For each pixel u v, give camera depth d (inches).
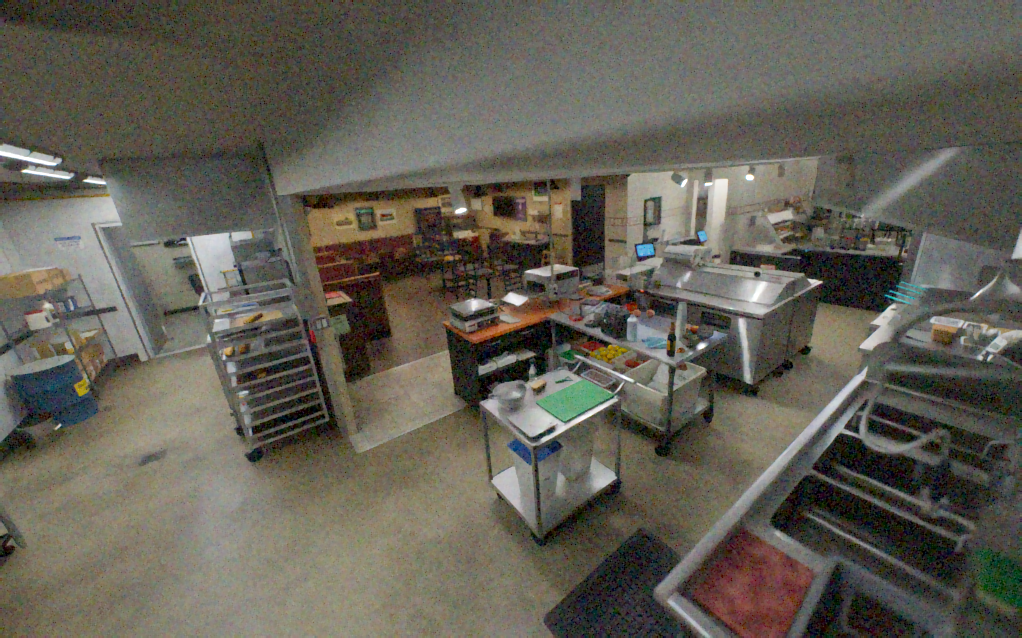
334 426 153.96
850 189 99.51
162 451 145.79
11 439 154.31
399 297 335.35
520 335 154.50
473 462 128.41
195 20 36.23
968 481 66.83
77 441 156.02
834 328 211.90
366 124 34.23
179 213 142.31
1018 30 6.38
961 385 81.14
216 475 130.80
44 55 42.32
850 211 100.55
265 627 83.10
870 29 7.75
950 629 40.93
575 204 331.46
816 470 75.23
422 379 187.17
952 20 6.90
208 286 249.53
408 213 436.42
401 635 79.81
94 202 208.22
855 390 90.81
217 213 148.83
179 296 332.86
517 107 17.10
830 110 11.10
